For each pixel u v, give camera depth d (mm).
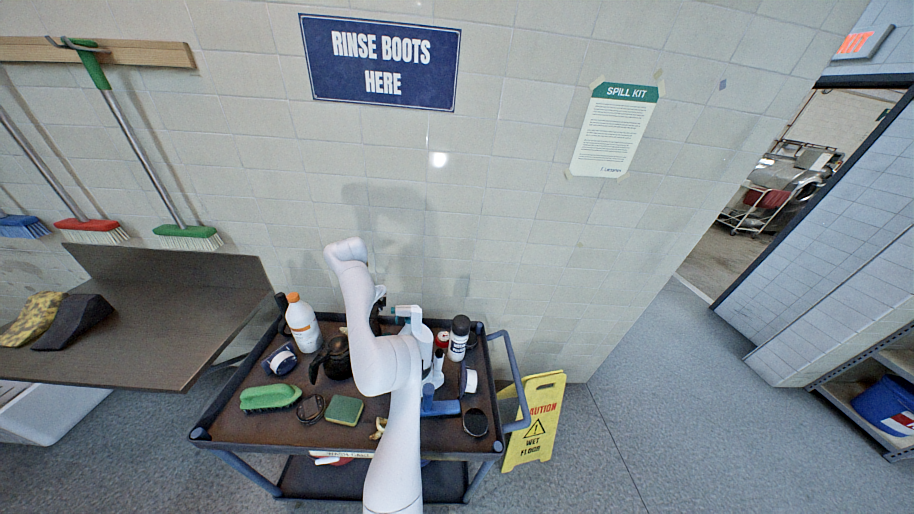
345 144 770
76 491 975
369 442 644
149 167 740
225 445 573
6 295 1166
